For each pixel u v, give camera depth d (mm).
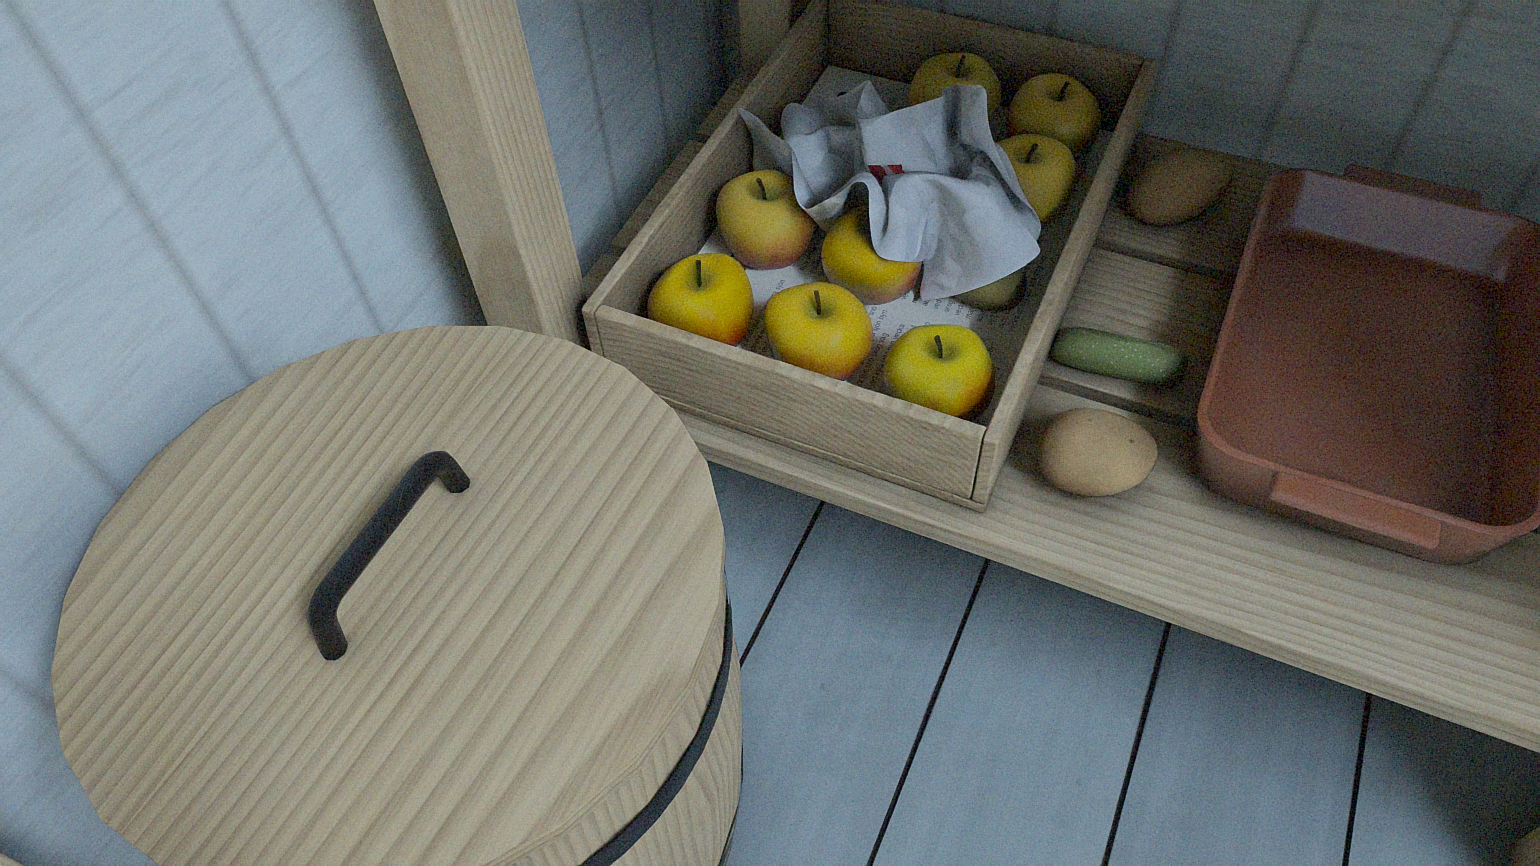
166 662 512
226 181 589
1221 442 667
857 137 825
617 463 571
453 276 800
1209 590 670
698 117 1092
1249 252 762
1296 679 869
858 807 819
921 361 691
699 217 829
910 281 780
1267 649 658
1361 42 845
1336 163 924
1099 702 862
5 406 515
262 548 547
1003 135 915
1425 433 726
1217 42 889
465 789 471
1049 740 845
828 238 776
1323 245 832
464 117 597
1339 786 818
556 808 465
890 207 745
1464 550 648
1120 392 763
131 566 543
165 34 531
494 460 575
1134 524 699
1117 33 918
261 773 479
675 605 521
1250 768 828
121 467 585
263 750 485
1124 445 683
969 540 702
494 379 608
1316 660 646
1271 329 784
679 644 509
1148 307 809
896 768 835
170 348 590
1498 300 791
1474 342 770
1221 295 814
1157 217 844
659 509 553
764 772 837
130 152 533
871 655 891
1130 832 803
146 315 570
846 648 896
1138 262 837
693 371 722
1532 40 797
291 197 635
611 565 535
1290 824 803
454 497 562
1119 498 711
